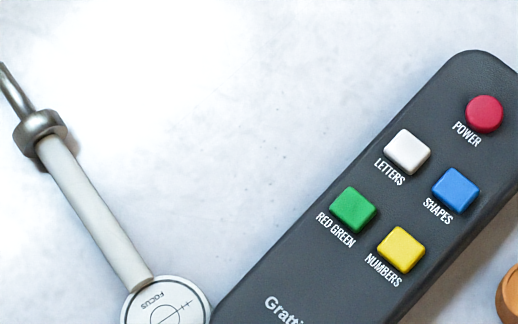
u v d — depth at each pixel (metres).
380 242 0.517
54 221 0.557
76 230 0.554
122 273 0.529
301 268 0.518
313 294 0.514
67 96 0.575
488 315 0.522
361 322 0.508
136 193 0.557
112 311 0.541
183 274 0.543
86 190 0.542
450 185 0.516
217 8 0.580
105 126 0.568
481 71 0.536
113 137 0.566
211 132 0.562
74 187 0.543
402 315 0.518
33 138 0.548
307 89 0.563
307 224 0.523
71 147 0.567
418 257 0.510
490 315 0.522
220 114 0.564
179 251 0.546
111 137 0.566
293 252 0.520
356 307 0.510
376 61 0.563
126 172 0.560
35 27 0.588
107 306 0.542
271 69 0.568
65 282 0.547
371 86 0.560
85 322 0.541
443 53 0.561
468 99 0.532
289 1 0.577
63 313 0.543
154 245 0.548
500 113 0.523
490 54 0.539
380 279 0.513
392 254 0.510
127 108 0.570
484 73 0.535
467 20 0.564
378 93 0.558
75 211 0.544
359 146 0.552
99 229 0.536
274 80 0.566
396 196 0.523
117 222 0.541
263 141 0.557
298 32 0.572
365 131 0.553
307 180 0.549
